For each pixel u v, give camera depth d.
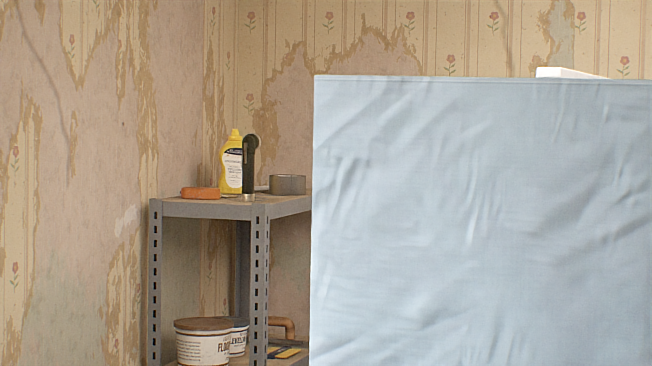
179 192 3.959
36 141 3.137
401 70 4.231
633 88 1.945
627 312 1.965
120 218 3.583
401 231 2.060
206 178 4.158
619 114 1.954
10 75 3.014
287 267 4.376
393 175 2.058
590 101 1.966
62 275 3.284
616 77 4.041
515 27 4.121
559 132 1.980
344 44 4.280
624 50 4.030
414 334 2.064
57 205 3.246
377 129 2.061
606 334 1.977
